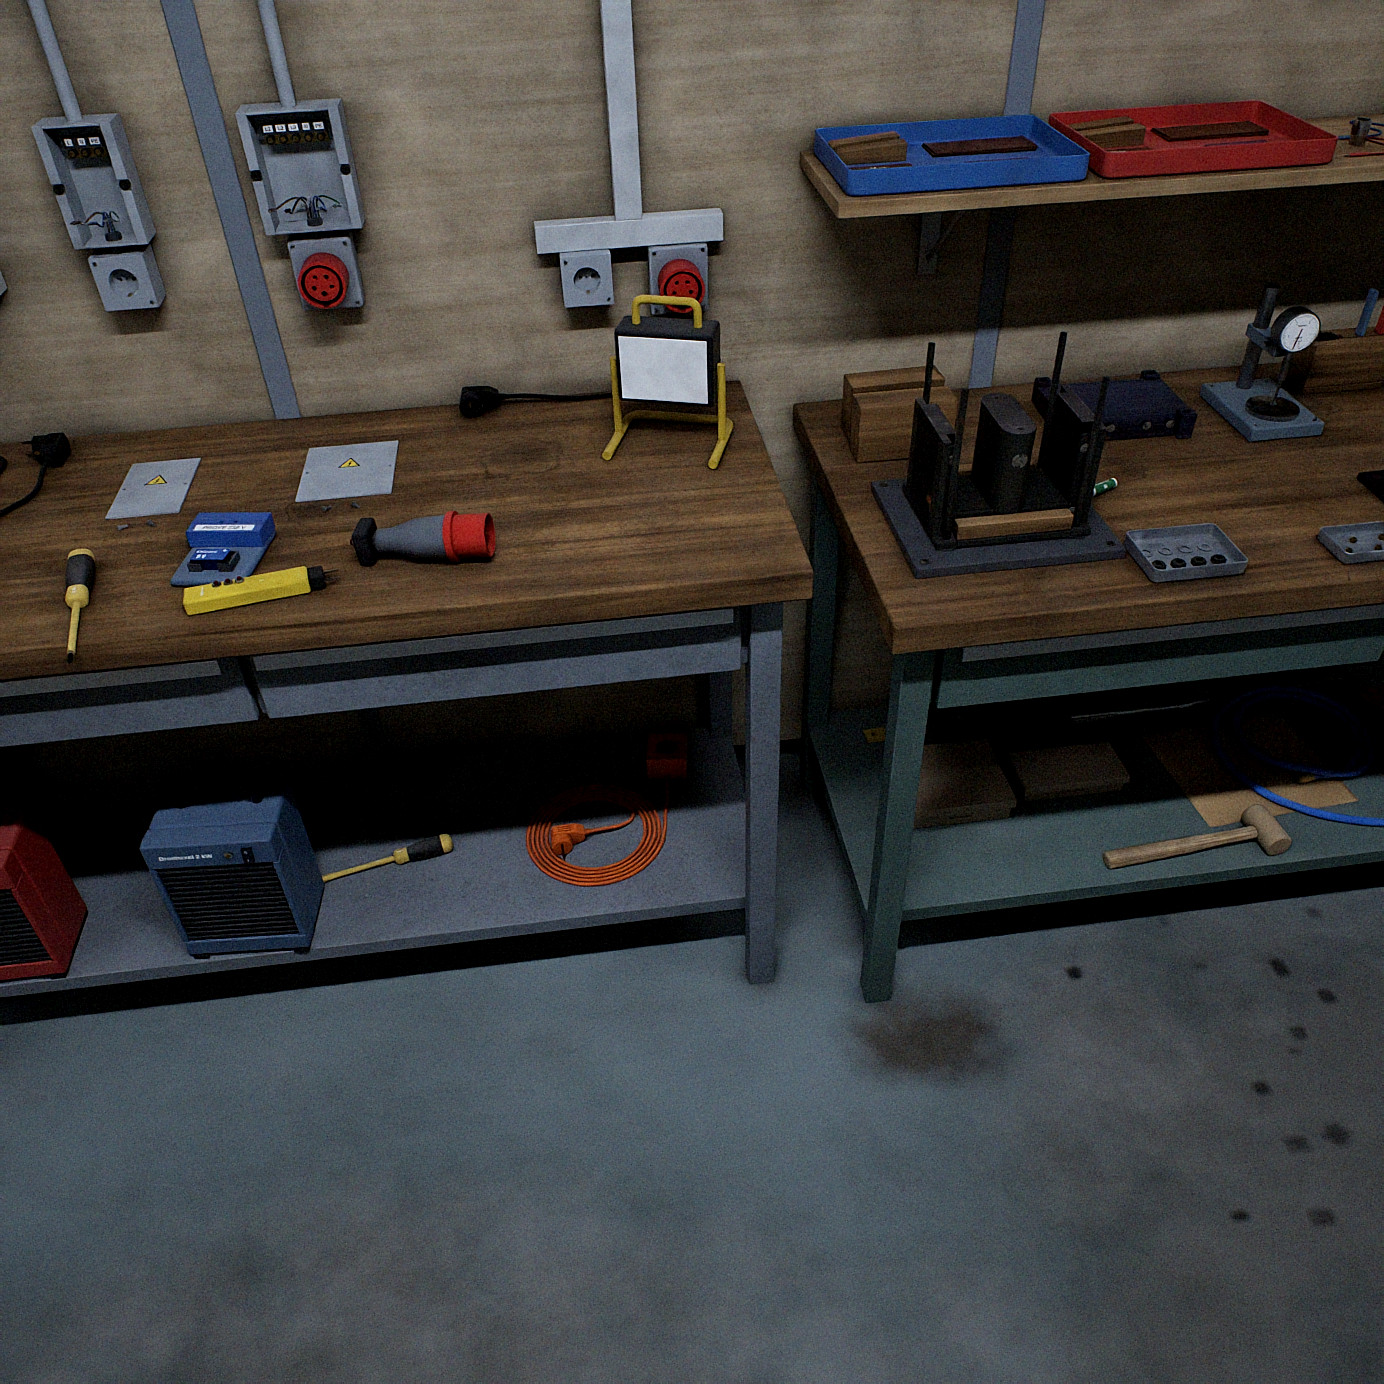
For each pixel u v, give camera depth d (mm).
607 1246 1718
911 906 1969
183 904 1843
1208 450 1793
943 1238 1713
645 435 1778
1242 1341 1590
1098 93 1716
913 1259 1690
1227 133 1683
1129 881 1997
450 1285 1681
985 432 1567
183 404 1832
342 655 1484
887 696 2413
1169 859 2033
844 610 2258
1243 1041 1952
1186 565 1544
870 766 2239
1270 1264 1668
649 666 1593
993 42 1654
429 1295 1671
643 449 1744
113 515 1634
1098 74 1699
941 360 1953
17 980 1904
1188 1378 1556
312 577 1464
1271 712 2324
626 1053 1971
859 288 1857
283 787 1852
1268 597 1511
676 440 1763
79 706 1512
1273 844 2009
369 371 1838
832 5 1598
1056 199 1551
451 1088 1929
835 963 2102
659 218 1715
